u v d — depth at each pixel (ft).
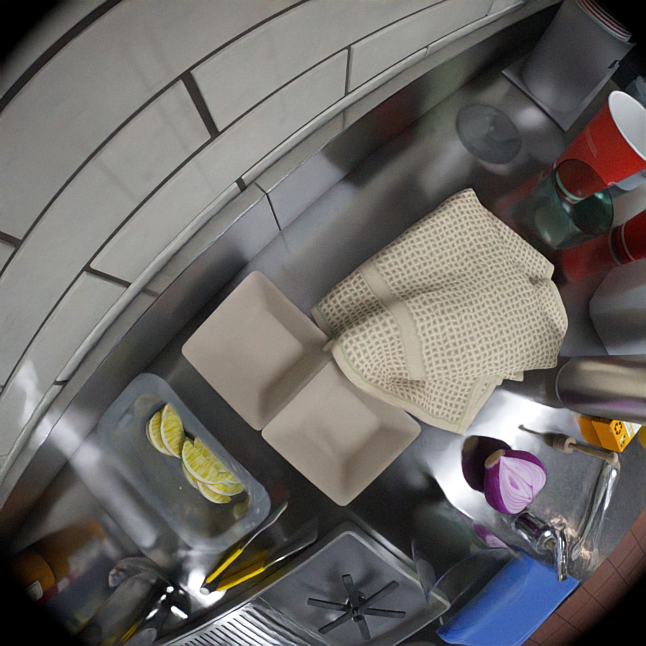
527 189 1.286
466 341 1.053
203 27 0.409
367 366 1.061
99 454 1.168
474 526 1.148
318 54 0.671
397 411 1.071
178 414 1.173
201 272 1.001
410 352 1.070
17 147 0.315
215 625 1.006
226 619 1.011
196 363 1.081
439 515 1.155
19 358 0.639
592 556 0.971
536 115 1.331
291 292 1.237
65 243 0.548
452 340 1.051
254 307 1.196
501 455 1.044
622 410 0.792
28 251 0.470
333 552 1.121
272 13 0.475
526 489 1.035
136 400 1.194
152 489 1.158
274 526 1.150
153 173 0.623
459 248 1.167
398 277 1.154
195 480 1.099
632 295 0.945
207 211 0.907
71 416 0.929
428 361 1.073
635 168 0.830
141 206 0.685
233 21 0.438
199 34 0.417
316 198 1.251
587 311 1.235
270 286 1.106
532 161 1.301
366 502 1.162
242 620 1.013
